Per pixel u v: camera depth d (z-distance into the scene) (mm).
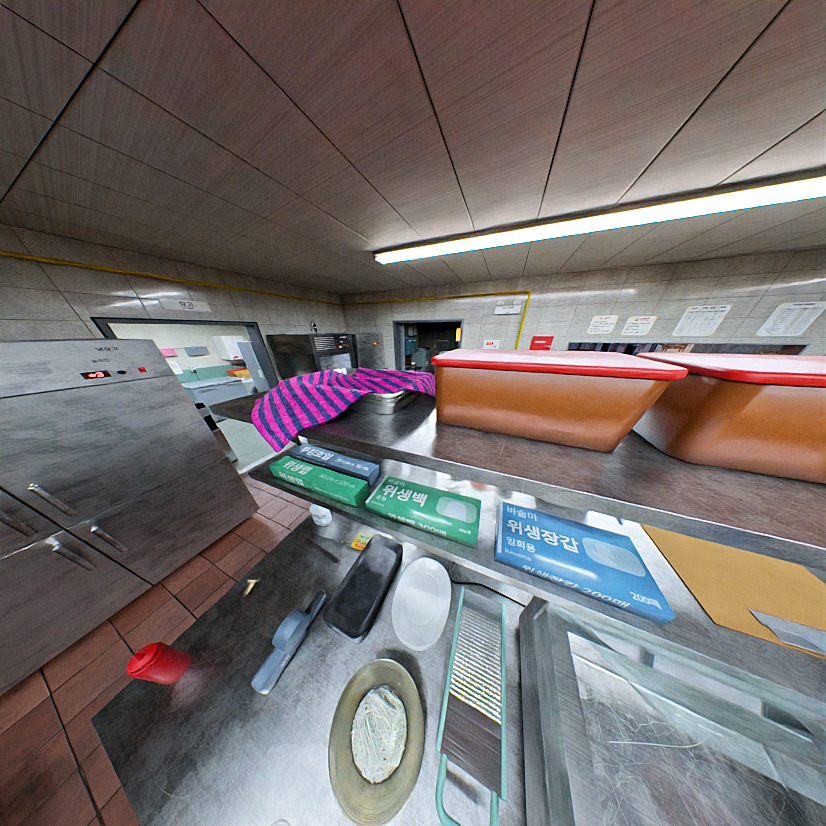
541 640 455
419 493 523
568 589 360
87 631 1020
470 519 450
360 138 590
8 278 1059
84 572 976
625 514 233
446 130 569
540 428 336
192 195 827
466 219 1028
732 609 330
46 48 398
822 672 271
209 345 3853
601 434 302
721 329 1808
